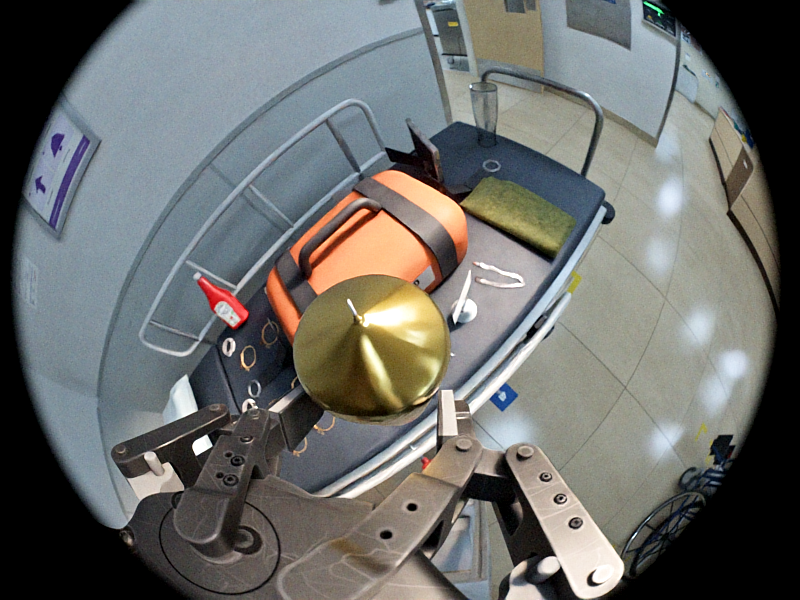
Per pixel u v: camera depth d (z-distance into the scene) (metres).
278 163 0.623
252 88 0.410
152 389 0.662
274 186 0.665
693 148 0.793
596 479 0.534
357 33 0.444
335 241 0.438
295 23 0.327
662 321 0.691
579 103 1.471
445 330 0.089
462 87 2.035
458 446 0.057
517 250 0.478
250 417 0.068
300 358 0.084
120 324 0.442
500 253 0.487
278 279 0.456
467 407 0.089
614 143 1.188
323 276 0.413
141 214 0.383
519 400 0.856
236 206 0.614
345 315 0.081
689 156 0.816
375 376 0.074
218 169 0.501
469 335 0.440
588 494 0.510
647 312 0.752
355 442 0.411
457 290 0.485
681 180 0.832
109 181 0.246
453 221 0.407
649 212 0.912
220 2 0.144
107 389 0.420
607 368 0.756
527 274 0.450
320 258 0.433
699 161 0.733
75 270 0.224
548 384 0.839
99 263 0.309
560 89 0.381
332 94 0.569
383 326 0.079
